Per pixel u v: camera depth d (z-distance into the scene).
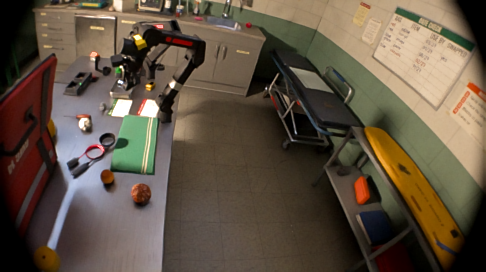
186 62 0.967
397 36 1.831
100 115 1.011
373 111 2.130
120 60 0.776
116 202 0.713
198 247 1.486
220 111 2.845
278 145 2.631
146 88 1.278
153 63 1.344
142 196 0.713
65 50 2.382
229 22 2.985
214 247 1.518
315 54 3.317
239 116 2.871
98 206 0.677
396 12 1.824
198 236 1.552
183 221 1.612
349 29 2.562
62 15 2.098
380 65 2.065
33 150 0.566
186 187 1.858
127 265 0.566
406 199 1.211
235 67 2.960
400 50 1.801
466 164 1.150
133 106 1.133
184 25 2.506
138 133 0.994
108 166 0.813
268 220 1.817
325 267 1.576
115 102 1.114
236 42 2.739
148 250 0.625
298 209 1.983
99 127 0.951
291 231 1.783
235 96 3.231
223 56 2.837
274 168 2.319
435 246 0.937
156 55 1.264
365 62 2.282
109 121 0.999
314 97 2.250
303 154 2.626
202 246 1.500
